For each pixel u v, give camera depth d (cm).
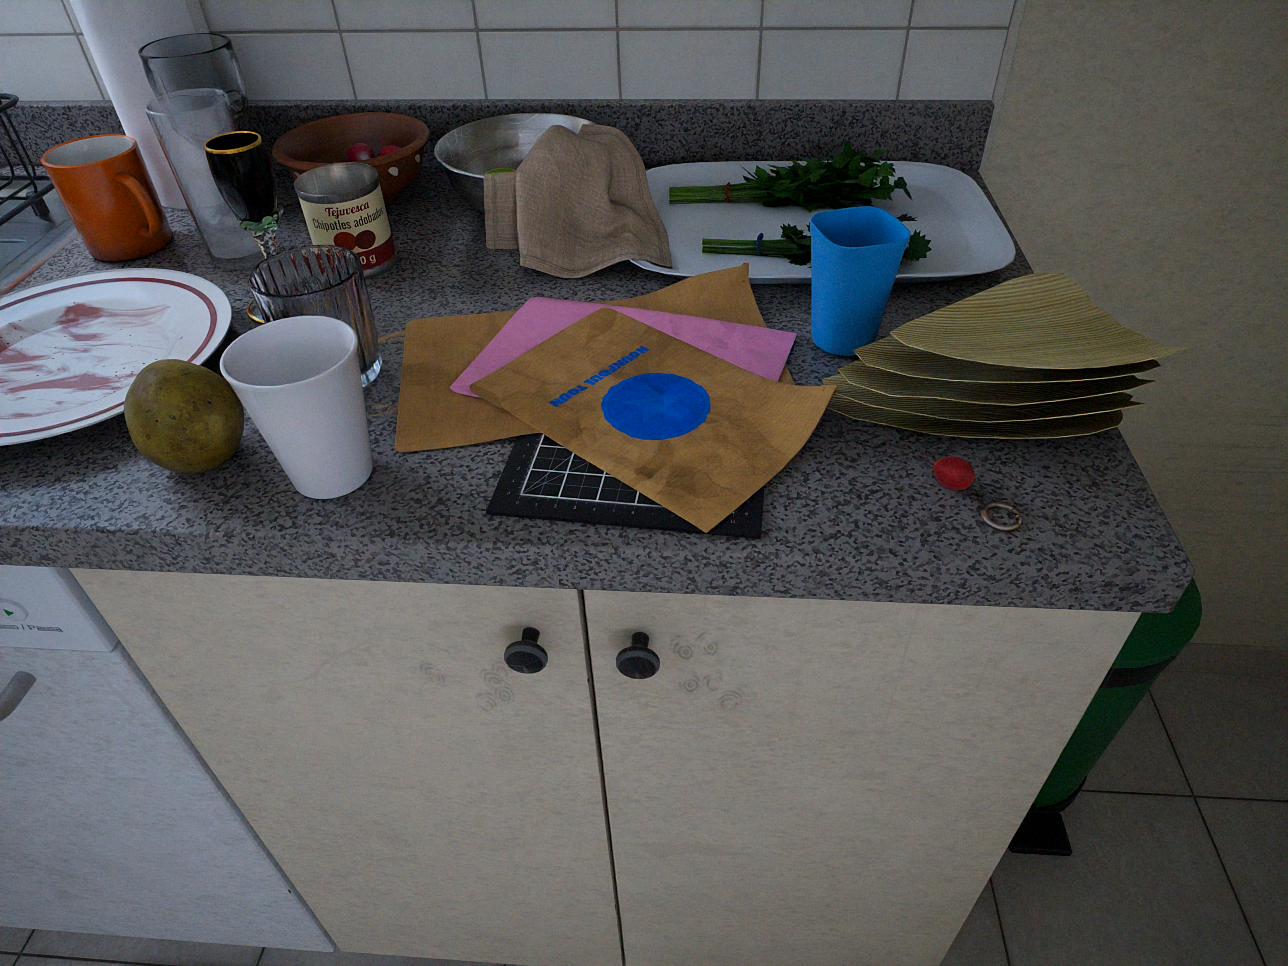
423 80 93.7
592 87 92.9
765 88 91.6
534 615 60.6
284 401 49.2
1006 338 58.5
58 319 73.0
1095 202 97.6
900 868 82.8
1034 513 53.8
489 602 60.0
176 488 57.4
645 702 66.9
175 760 78.0
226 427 55.6
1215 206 96.8
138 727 74.5
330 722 72.4
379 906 99.2
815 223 63.9
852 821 77.2
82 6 78.8
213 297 72.9
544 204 77.6
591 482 56.4
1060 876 125.8
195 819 86.1
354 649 65.0
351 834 86.8
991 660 60.2
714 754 71.3
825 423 61.1
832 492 55.6
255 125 96.7
